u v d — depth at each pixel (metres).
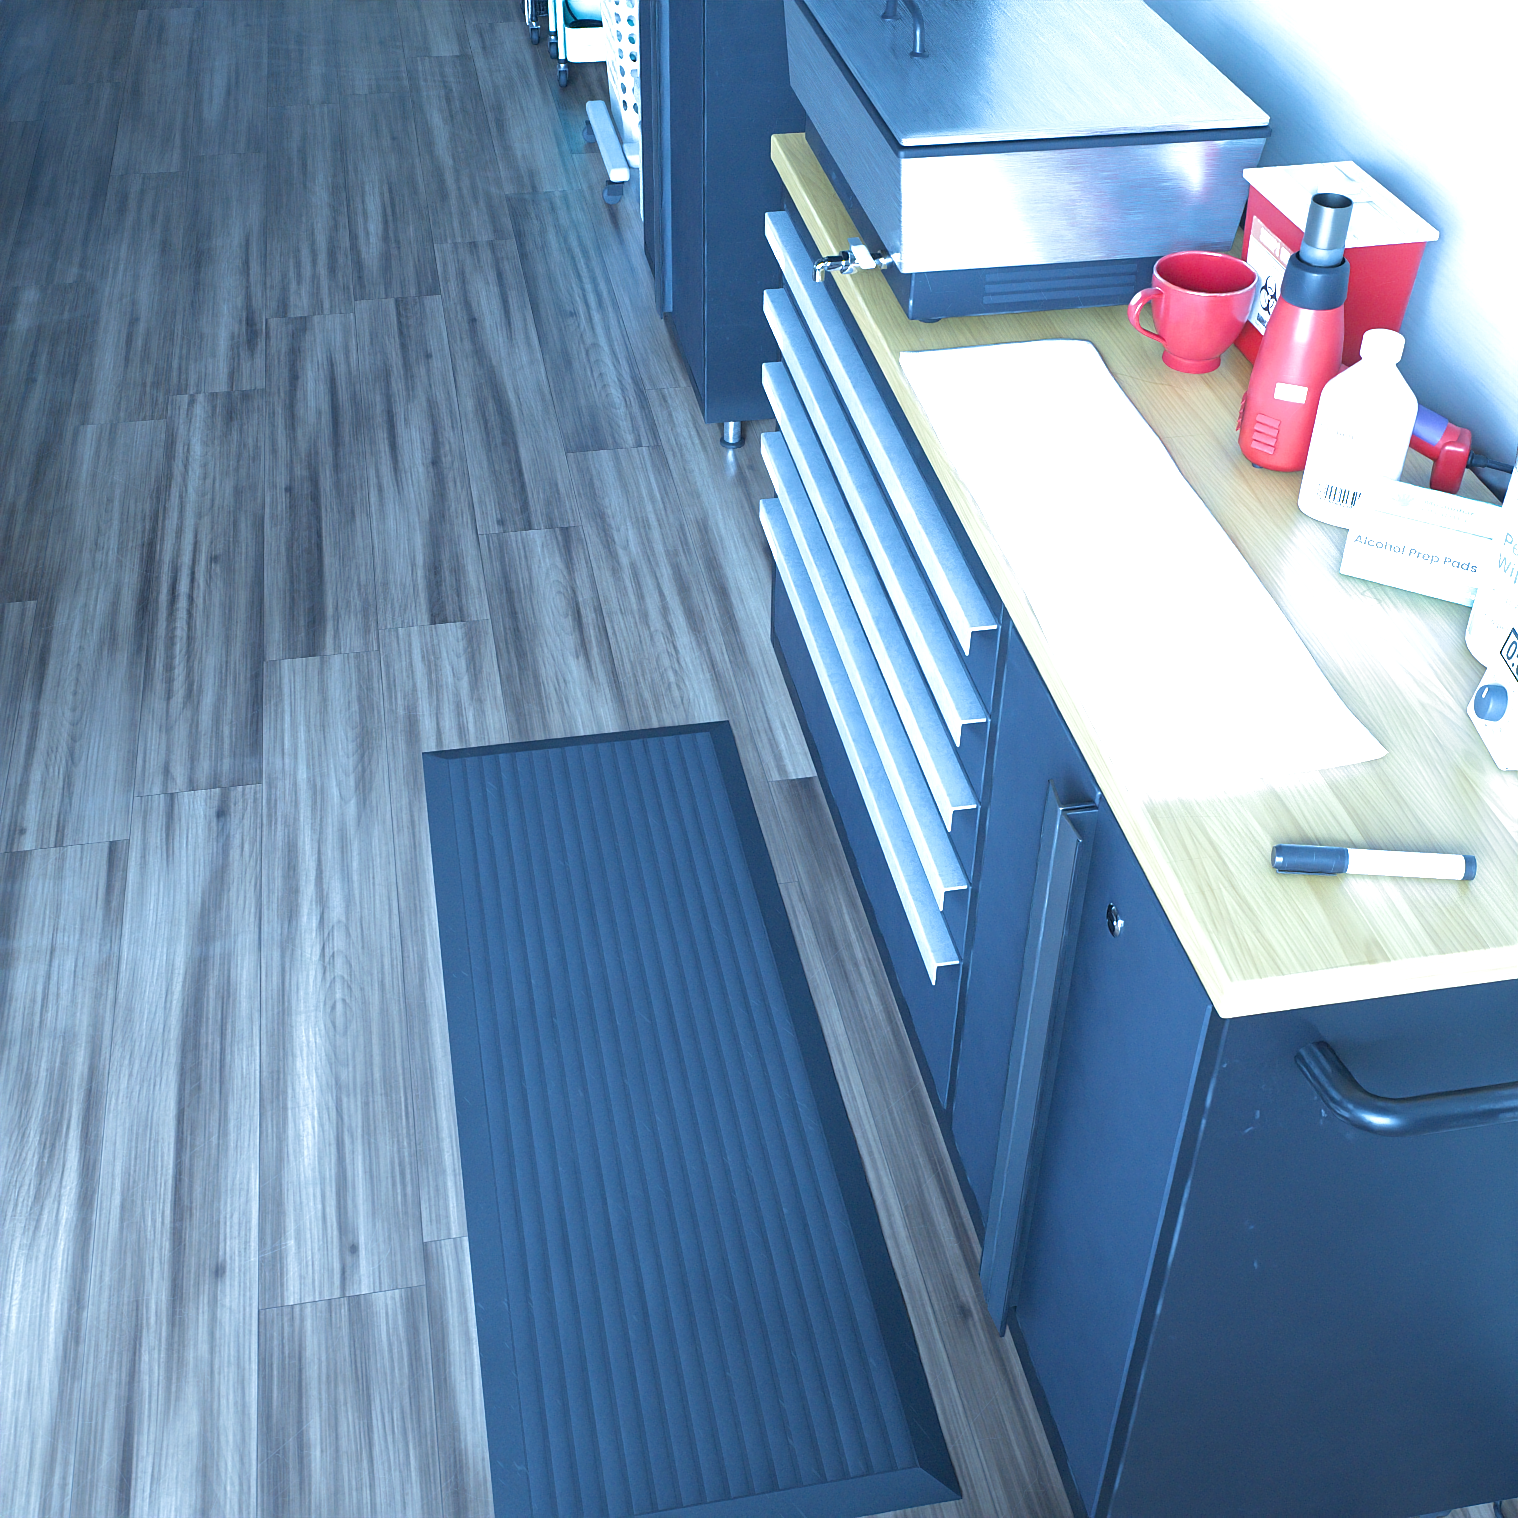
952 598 1.738
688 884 2.625
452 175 4.571
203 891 2.613
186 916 2.574
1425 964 1.266
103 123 4.788
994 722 1.742
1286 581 1.615
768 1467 1.947
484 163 4.632
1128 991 1.465
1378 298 1.784
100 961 2.505
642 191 4.328
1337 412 1.626
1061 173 1.860
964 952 1.933
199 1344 2.059
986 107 1.870
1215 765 1.400
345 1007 2.449
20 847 2.676
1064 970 1.594
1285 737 1.428
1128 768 1.396
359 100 4.944
